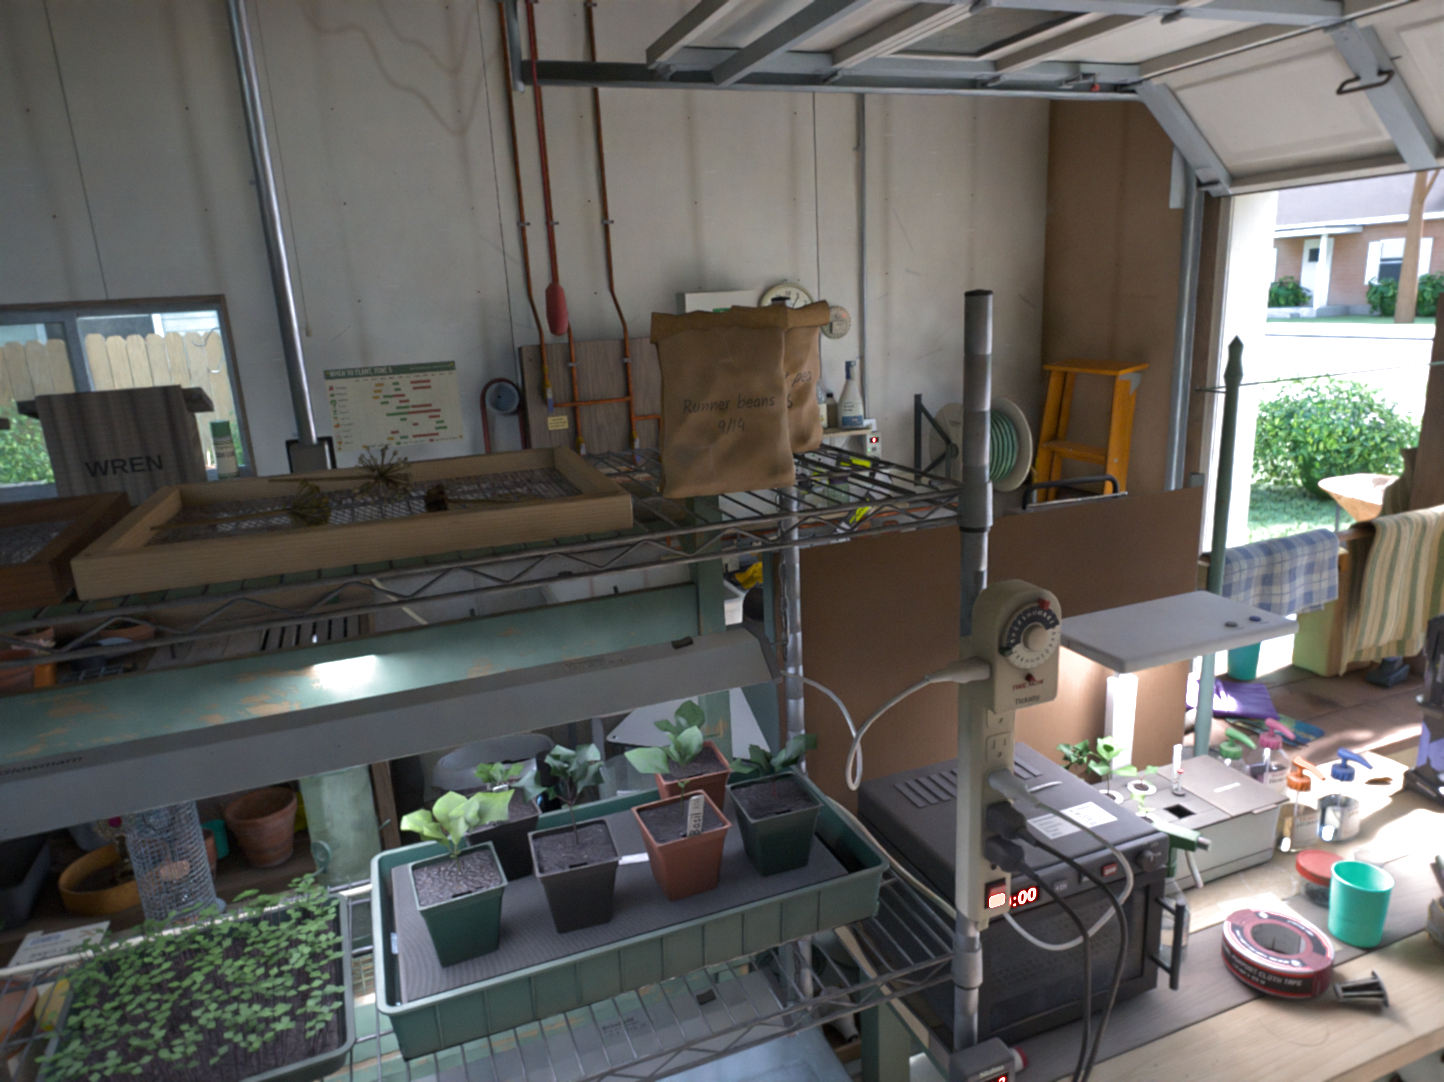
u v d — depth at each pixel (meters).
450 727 0.934
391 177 3.117
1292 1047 1.201
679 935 0.975
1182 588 1.662
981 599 0.854
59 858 2.948
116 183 2.853
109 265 2.892
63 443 1.043
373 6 2.991
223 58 2.880
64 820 0.817
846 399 3.723
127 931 1.619
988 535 1.484
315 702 1.178
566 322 1.206
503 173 3.239
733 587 3.251
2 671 2.417
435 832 0.952
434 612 3.389
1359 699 2.180
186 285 2.977
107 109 2.805
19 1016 1.213
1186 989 1.307
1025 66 2.685
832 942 1.975
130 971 0.943
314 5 2.934
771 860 1.051
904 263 3.863
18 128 2.741
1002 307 4.079
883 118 3.691
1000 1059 1.017
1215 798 1.548
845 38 2.439
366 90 3.036
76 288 2.876
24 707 1.064
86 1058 0.890
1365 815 1.691
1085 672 1.623
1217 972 1.336
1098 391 3.912
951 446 3.825
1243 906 1.469
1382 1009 1.254
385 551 0.721
